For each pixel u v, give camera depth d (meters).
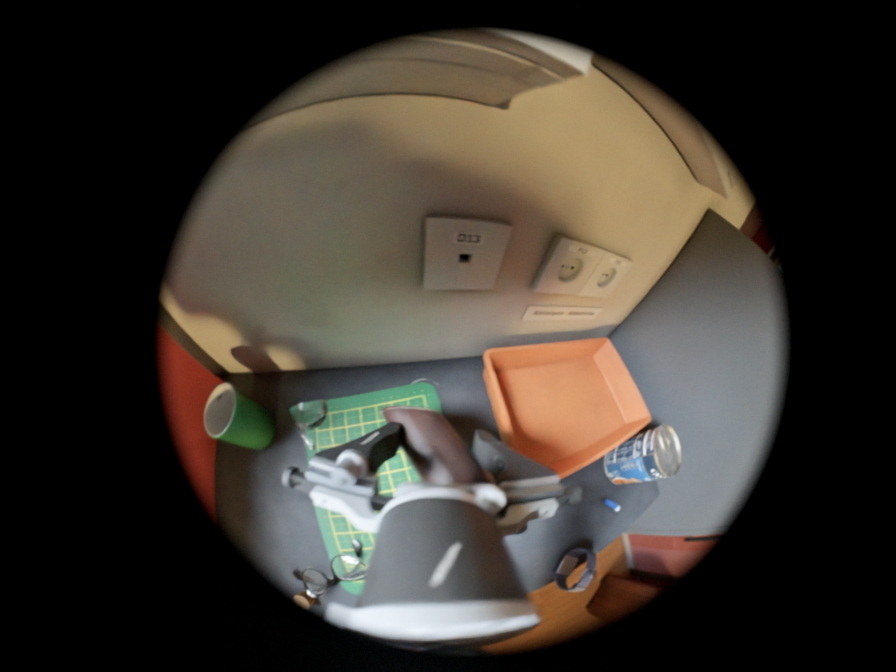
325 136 0.062
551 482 0.097
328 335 0.223
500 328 0.305
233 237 0.078
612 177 0.125
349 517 0.058
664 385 0.286
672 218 0.163
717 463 0.134
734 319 0.138
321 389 0.254
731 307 0.141
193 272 0.064
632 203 0.149
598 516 0.200
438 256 0.170
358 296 0.191
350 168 0.090
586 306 0.309
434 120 0.078
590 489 0.231
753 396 0.096
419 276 0.193
